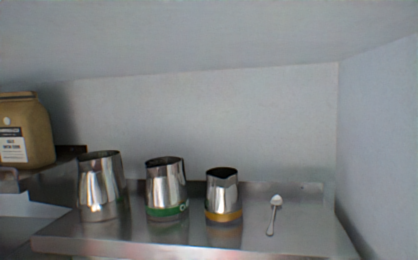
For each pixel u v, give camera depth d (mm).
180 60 399
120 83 655
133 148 679
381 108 354
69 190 642
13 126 570
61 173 613
